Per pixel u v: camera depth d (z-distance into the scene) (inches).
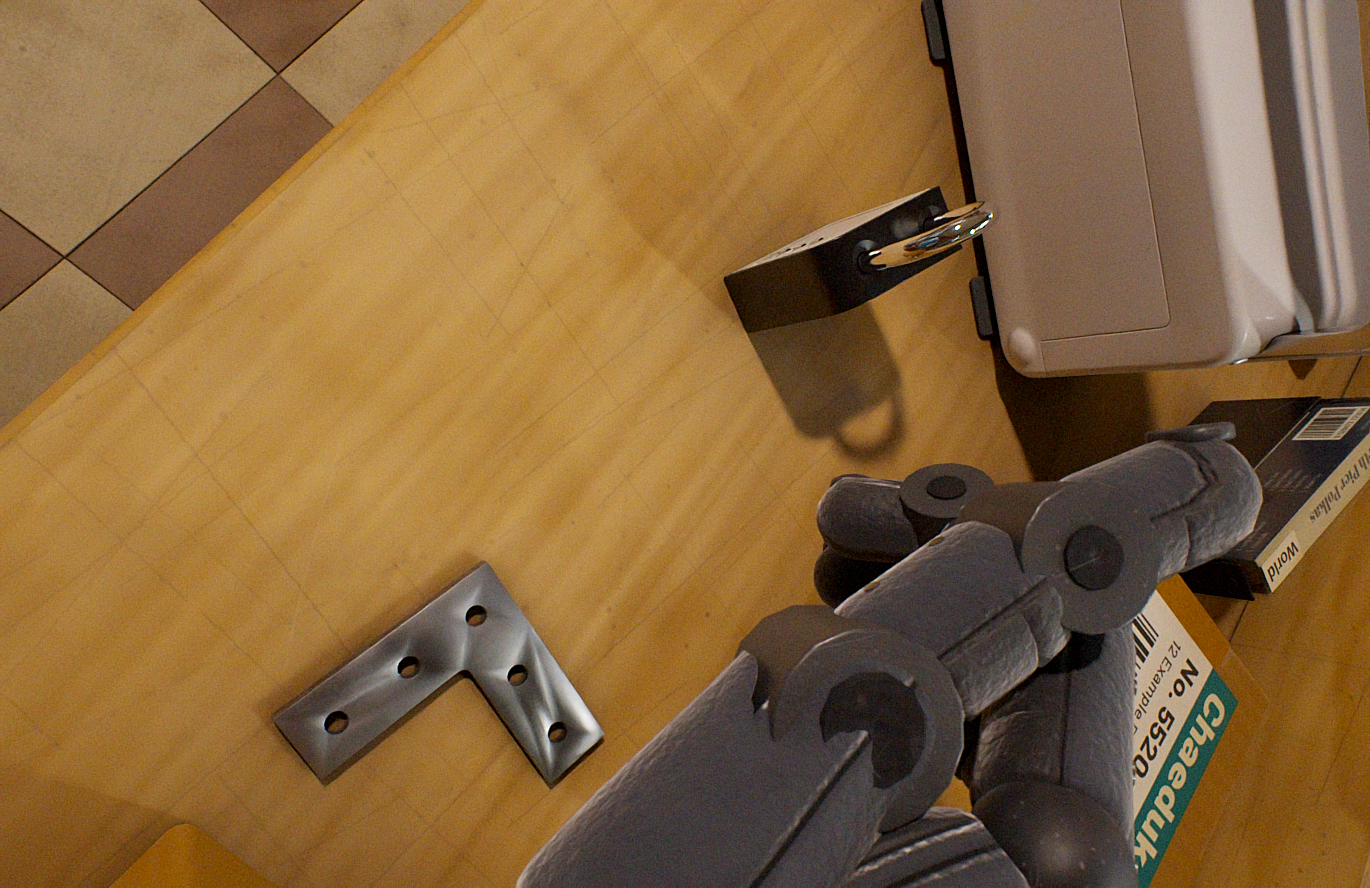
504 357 9.88
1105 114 10.69
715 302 11.17
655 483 10.72
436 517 9.49
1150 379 15.11
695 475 10.98
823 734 4.00
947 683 4.16
